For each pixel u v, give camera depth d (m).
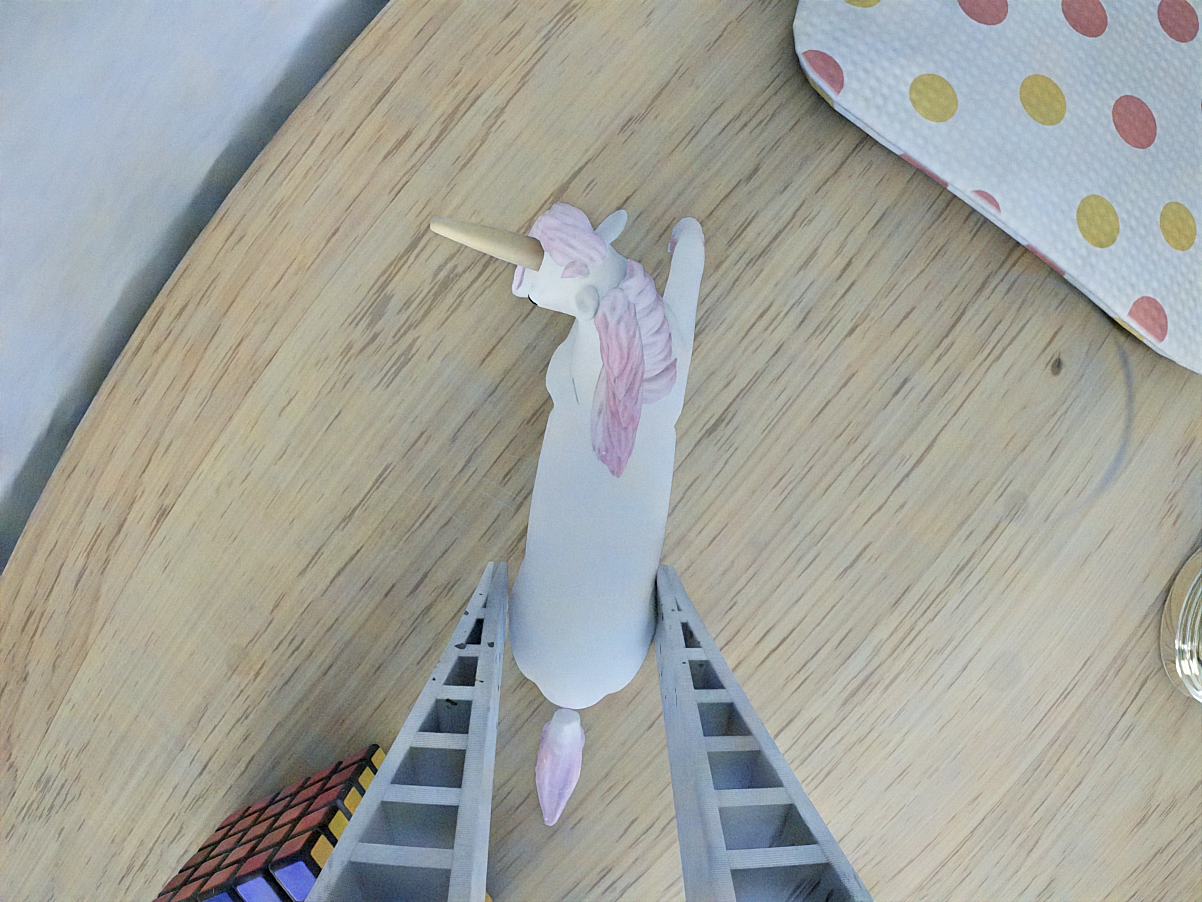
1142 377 0.214
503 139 0.211
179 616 0.220
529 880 0.224
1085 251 0.195
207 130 0.206
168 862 0.225
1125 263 0.195
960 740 0.221
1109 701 0.220
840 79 0.192
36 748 0.224
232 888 0.157
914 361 0.214
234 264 0.213
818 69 0.193
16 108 0.134
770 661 0.219
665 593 0.162
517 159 0.211
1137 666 0.219
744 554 0.217
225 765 0.223
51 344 0.203
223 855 0.180
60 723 0.223
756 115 0.210
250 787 0.223
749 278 0.213
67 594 0.220
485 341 0.214
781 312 0.213
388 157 0.211
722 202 0.212
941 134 0.193
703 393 0.215
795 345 0.214
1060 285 0.212
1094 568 0.217
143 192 0.199
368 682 0.220
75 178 0.167
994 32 0.191
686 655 0.143
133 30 0.149
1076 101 0.192
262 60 0.204
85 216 0.181
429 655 0.220
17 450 0.218
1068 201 0.194
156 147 0.190
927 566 0.217
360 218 0.212
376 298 0.214
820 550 0.217
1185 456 0.215
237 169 0.236
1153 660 0.219
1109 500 0.216
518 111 0.210
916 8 0.191
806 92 0.209
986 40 0.191
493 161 0.211
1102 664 0.219
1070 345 0.213
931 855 0.223
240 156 0.232
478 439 0.216
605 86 0.210
